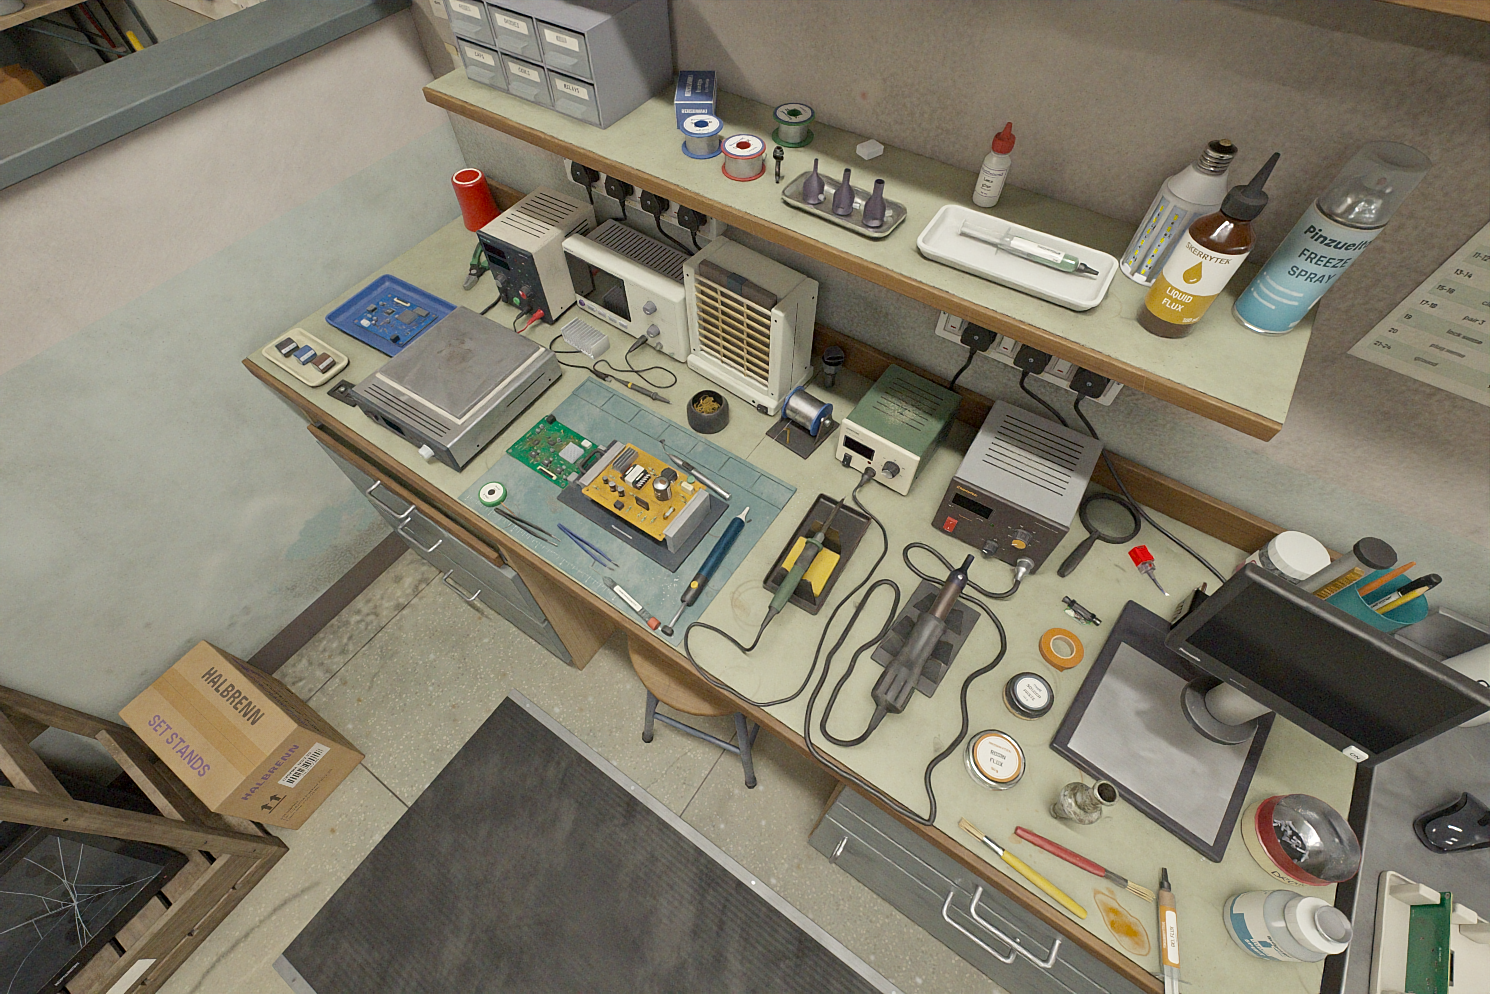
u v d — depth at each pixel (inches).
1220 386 23.98
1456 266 24.24
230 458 51.35
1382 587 33.24
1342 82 22.62
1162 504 38.45
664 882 54.67
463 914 53.62
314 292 50.70
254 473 53.57
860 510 39.36
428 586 70.10
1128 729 31.47
